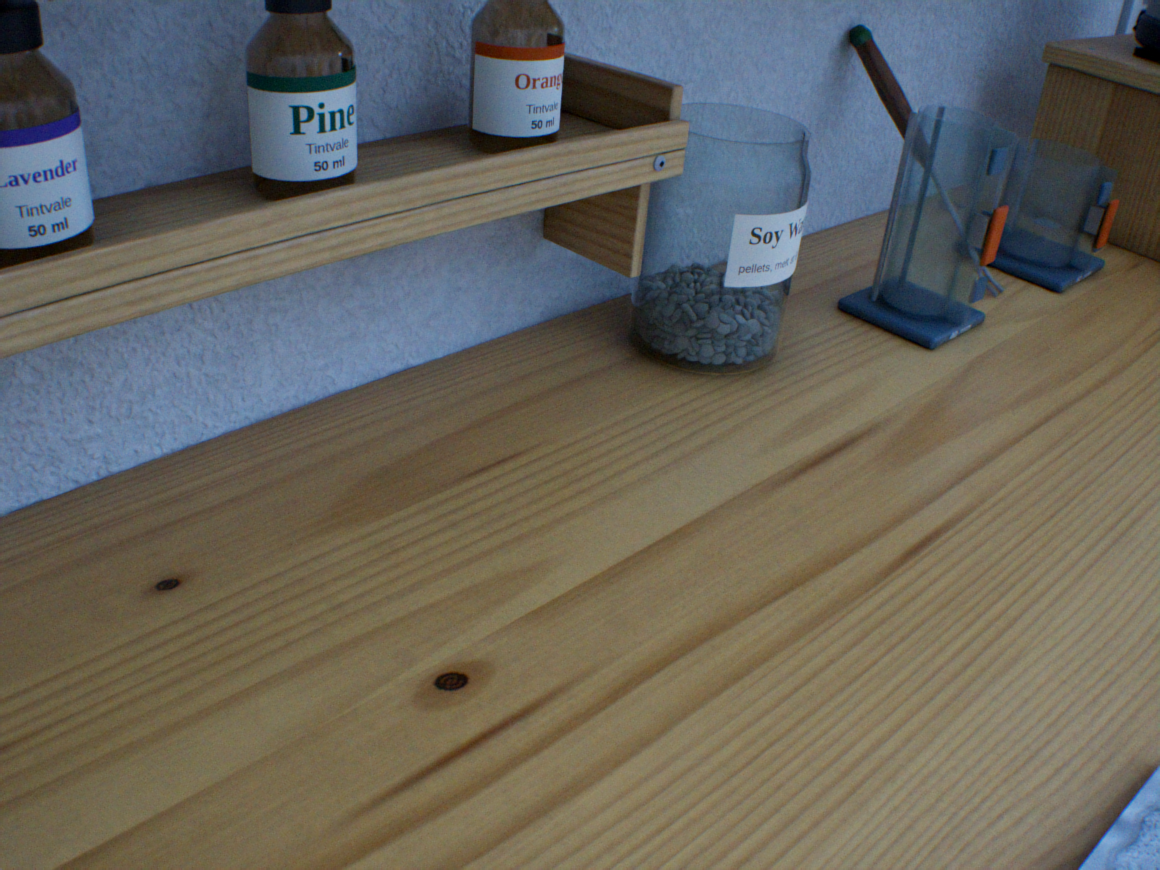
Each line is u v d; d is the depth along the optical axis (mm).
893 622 404
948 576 431
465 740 339
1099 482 504
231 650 365
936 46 791
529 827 311
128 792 307
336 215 369
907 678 378
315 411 506
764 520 457
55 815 297
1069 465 516
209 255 340
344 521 434
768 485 480
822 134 732
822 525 456
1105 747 351
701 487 475
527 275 587
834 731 353
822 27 674
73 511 424
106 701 338
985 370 600
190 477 452
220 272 346
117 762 317
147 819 300
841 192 786
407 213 392
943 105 841
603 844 308
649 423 519
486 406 522
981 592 423
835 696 368
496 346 577
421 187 390
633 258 531
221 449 472
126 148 391
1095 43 825
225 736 331
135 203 384
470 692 358
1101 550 454
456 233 536
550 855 303
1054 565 442
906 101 691
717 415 531
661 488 472
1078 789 334
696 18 586
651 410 530
